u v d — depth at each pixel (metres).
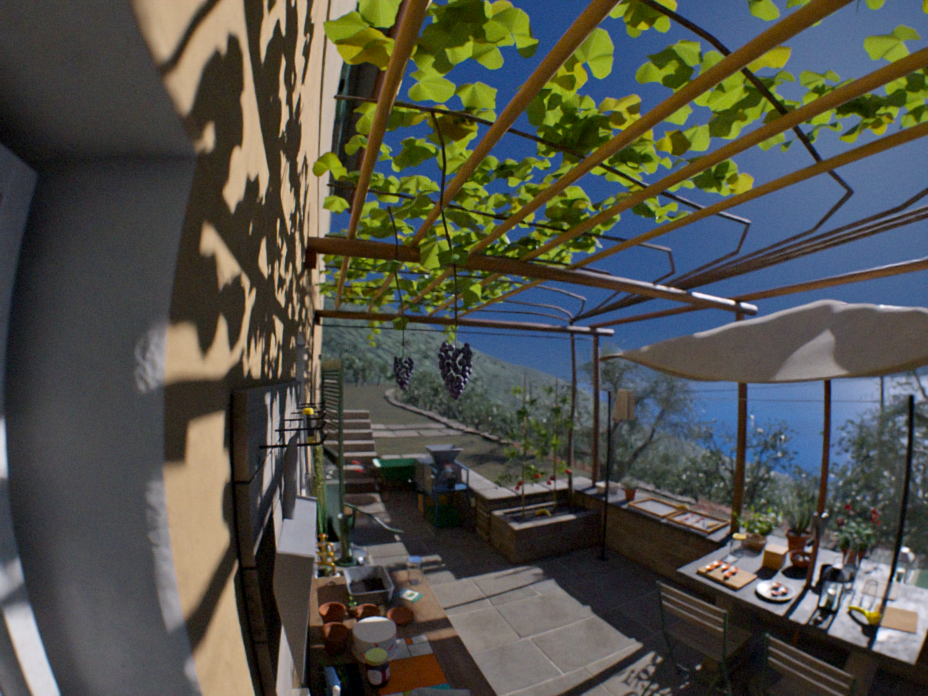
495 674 1.928
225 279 0.372
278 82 0.476
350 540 2.521
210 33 0.196
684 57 0.728
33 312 0.191
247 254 0.470
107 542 0.202
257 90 0.369
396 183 1.475
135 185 0.229
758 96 0.696
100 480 0.206
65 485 0.193
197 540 0.269
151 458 0.226
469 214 1.623
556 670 1.938
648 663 1.888
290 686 0.508
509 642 2.264
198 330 0.295
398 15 3.275
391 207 1.605
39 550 0.175
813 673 0.836
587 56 0.782
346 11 1.512
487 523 4.081
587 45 0.744
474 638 2.316
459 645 1.237
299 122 0.794
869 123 0.691
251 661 0.371
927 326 0.715
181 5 0.144
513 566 3.475
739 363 1.399
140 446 0.222
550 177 1.426
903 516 1.218
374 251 1.680
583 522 3.840
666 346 1.742
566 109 0.970
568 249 2.067
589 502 4.171
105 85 0.148
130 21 0.115
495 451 7.152
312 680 0.967
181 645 0.214
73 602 0.181
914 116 0.583
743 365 1.373
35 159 0.189
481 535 4.184
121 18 0.110
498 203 1.553
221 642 0.279
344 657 1.114
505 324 4.070
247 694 0.318
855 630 0.957
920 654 0.966
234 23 0.234
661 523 3.128
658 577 3.010
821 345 1.166
